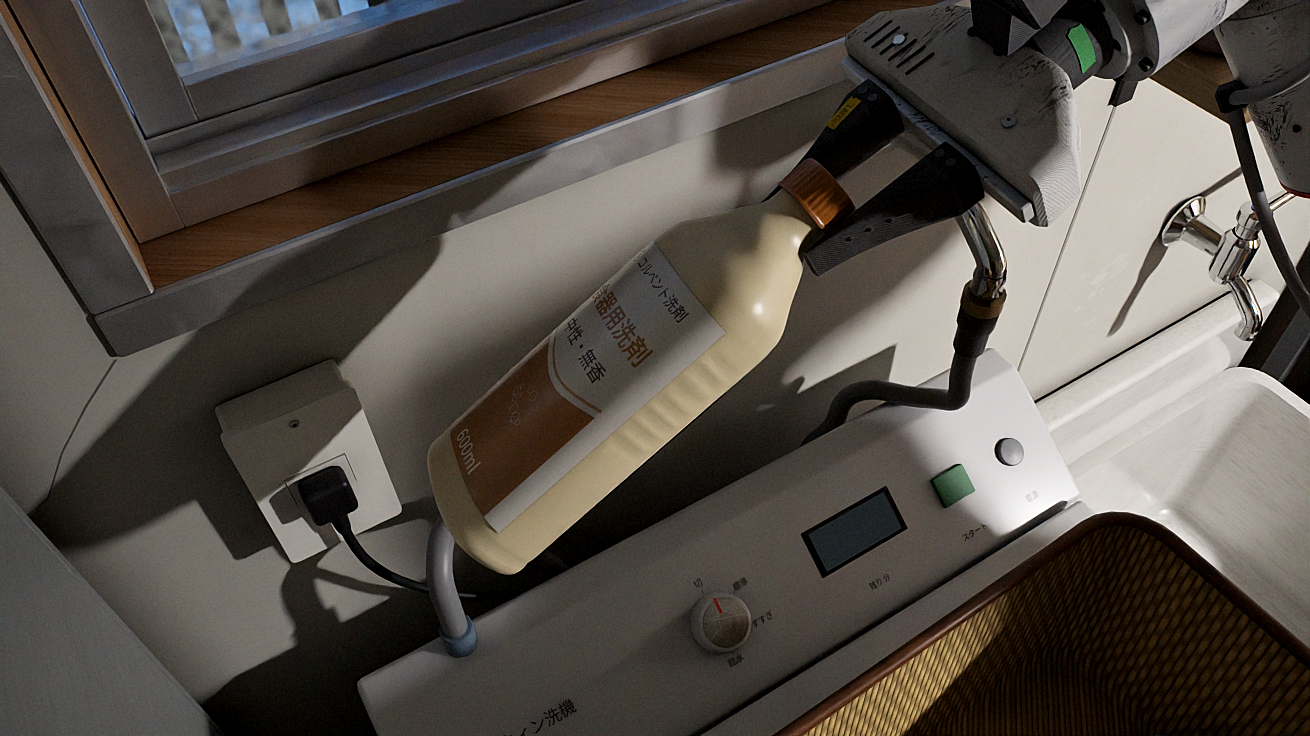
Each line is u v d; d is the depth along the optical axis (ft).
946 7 1.456
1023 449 2.558
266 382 1.728
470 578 2.465
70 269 1.395
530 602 2.192
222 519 1.885
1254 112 1.551
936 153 1.356
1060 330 3.408
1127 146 2.819
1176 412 4.124
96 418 1.591
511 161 1.688
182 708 1.982
